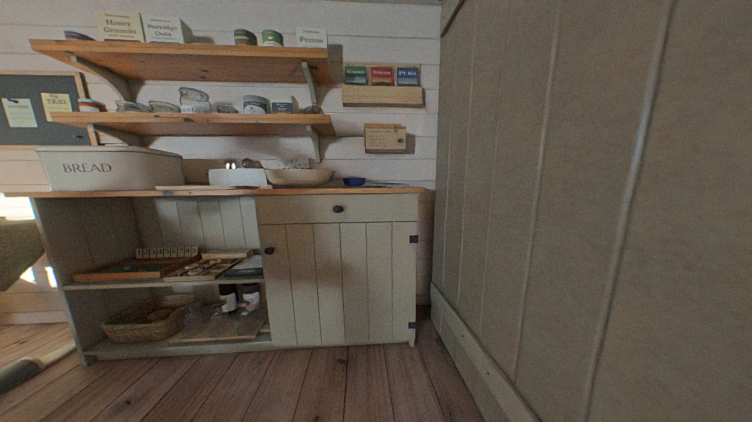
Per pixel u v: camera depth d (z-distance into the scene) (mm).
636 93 255
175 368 793
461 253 717
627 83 263
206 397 683
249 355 851
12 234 693
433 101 998
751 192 182
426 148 1036
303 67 785
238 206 1016
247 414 631
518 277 456
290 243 747
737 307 191
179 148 962
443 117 828
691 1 211
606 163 288
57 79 875
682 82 219
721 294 199
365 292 801
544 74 378
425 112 1005
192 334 851
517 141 446
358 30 923
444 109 816
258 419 617
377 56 947
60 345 916
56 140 916
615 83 276
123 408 652
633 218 262
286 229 737
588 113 309
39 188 954
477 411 633
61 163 682
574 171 331
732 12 189
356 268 781
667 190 232
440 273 908
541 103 386
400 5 916
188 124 792
